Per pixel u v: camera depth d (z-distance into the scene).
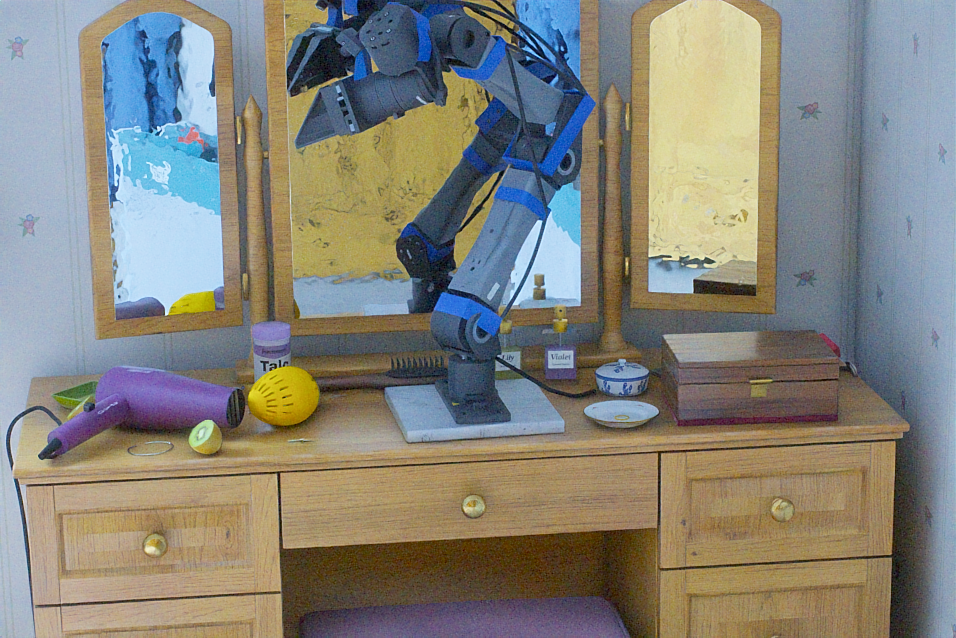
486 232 3.167
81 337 3.435
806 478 3.157
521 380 3.298
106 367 3.451
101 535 3.039
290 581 3.518
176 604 3.076
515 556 3.555
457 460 3.071
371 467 3.066
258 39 3.360
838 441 3.136
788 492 3.153
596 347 3.466
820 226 3.542
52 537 3.030
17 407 3.449
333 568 3.522
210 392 3.088
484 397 3.153
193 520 3.054
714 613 3.185
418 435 3.075
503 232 3.154
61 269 3.406
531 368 3.410
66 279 3.410
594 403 3.189
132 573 3.058
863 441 3.152
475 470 3.083
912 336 3.305
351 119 3.000
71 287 3.414
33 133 3.351
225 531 3.060
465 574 3.552
